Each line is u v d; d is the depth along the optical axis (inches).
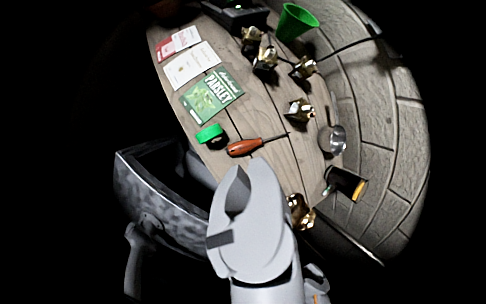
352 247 11.86
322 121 9.86
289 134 9.63
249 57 7.18
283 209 3.07
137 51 7.27
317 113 9.52
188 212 11.08
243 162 9.63
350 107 7.51
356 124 7.72
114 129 20.32
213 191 33.77
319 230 33.50
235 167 5.52
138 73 12.96
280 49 7.17
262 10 3.67
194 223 11.44
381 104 3.64
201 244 12.86
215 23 5.31
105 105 9.90
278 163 10.22
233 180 4.66
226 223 3.12
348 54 3.88
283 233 2.50
